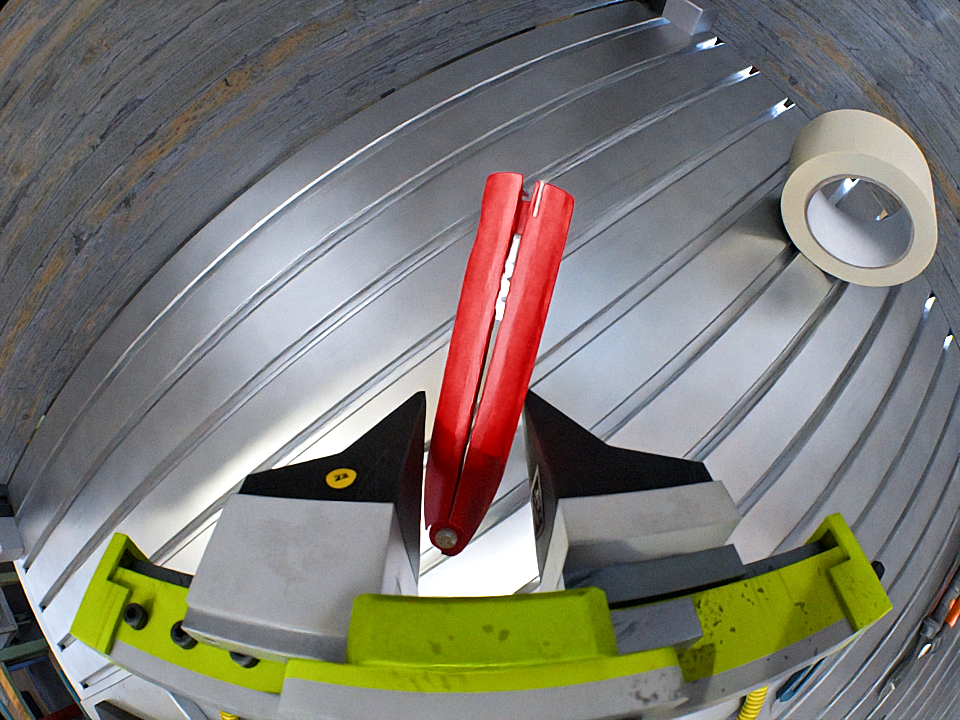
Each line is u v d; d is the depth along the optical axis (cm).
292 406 22.2
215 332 23.4
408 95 26.3
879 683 15.5
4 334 14.9
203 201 23.5
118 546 6.6
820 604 5.6
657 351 22.1
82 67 9.3
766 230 23.4
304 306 23.3
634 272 23.0
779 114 25.7
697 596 6.5
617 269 23.1
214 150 20.8
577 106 25.6
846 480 19.9
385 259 23.6
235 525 6.8
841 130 14.7
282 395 22.3
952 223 16.8
